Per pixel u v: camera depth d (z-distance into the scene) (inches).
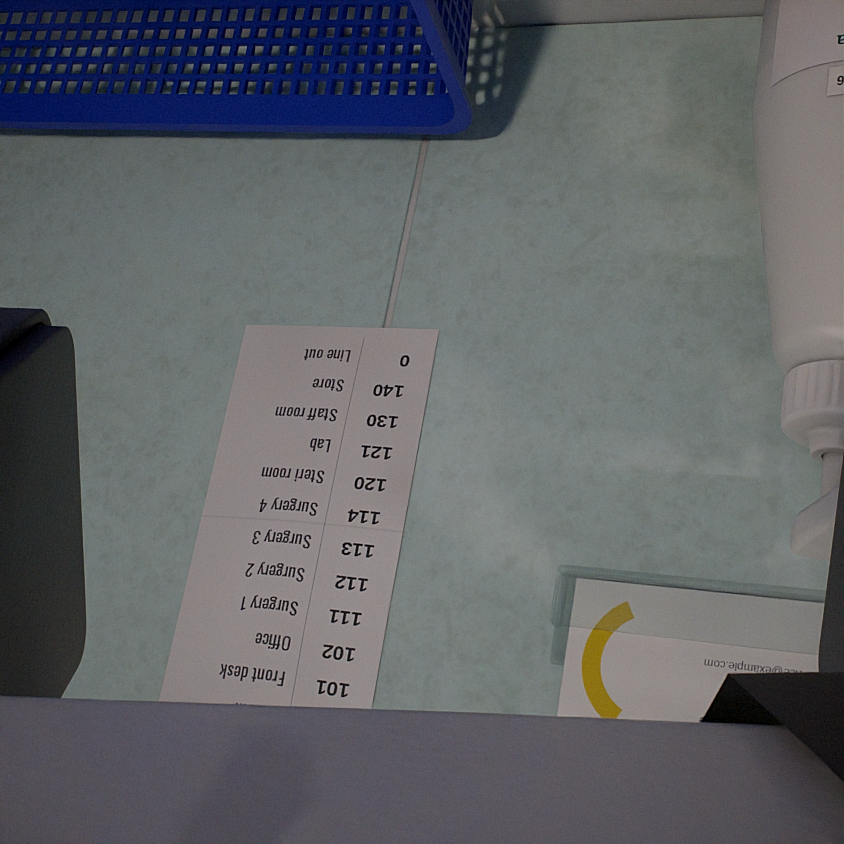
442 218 21.47
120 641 20.35
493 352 20.26
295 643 19.34
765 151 16.75
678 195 20.31
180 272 22.69
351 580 19.47
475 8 22.31
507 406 19.85
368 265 21.57
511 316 20.41
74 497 4.36
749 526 18.06
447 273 21.05
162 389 21.89
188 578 20.37
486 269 20.86
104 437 21.88
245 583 19.95
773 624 17.28
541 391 19.77
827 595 4.47
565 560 18.67
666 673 17.46
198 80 22.31
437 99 20.85
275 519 20.18
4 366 3.71
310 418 20.68
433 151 22.03
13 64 23.55
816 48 16.29
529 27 22.39
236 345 21.77
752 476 18.30
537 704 18.02
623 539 18.53
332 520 19.89
